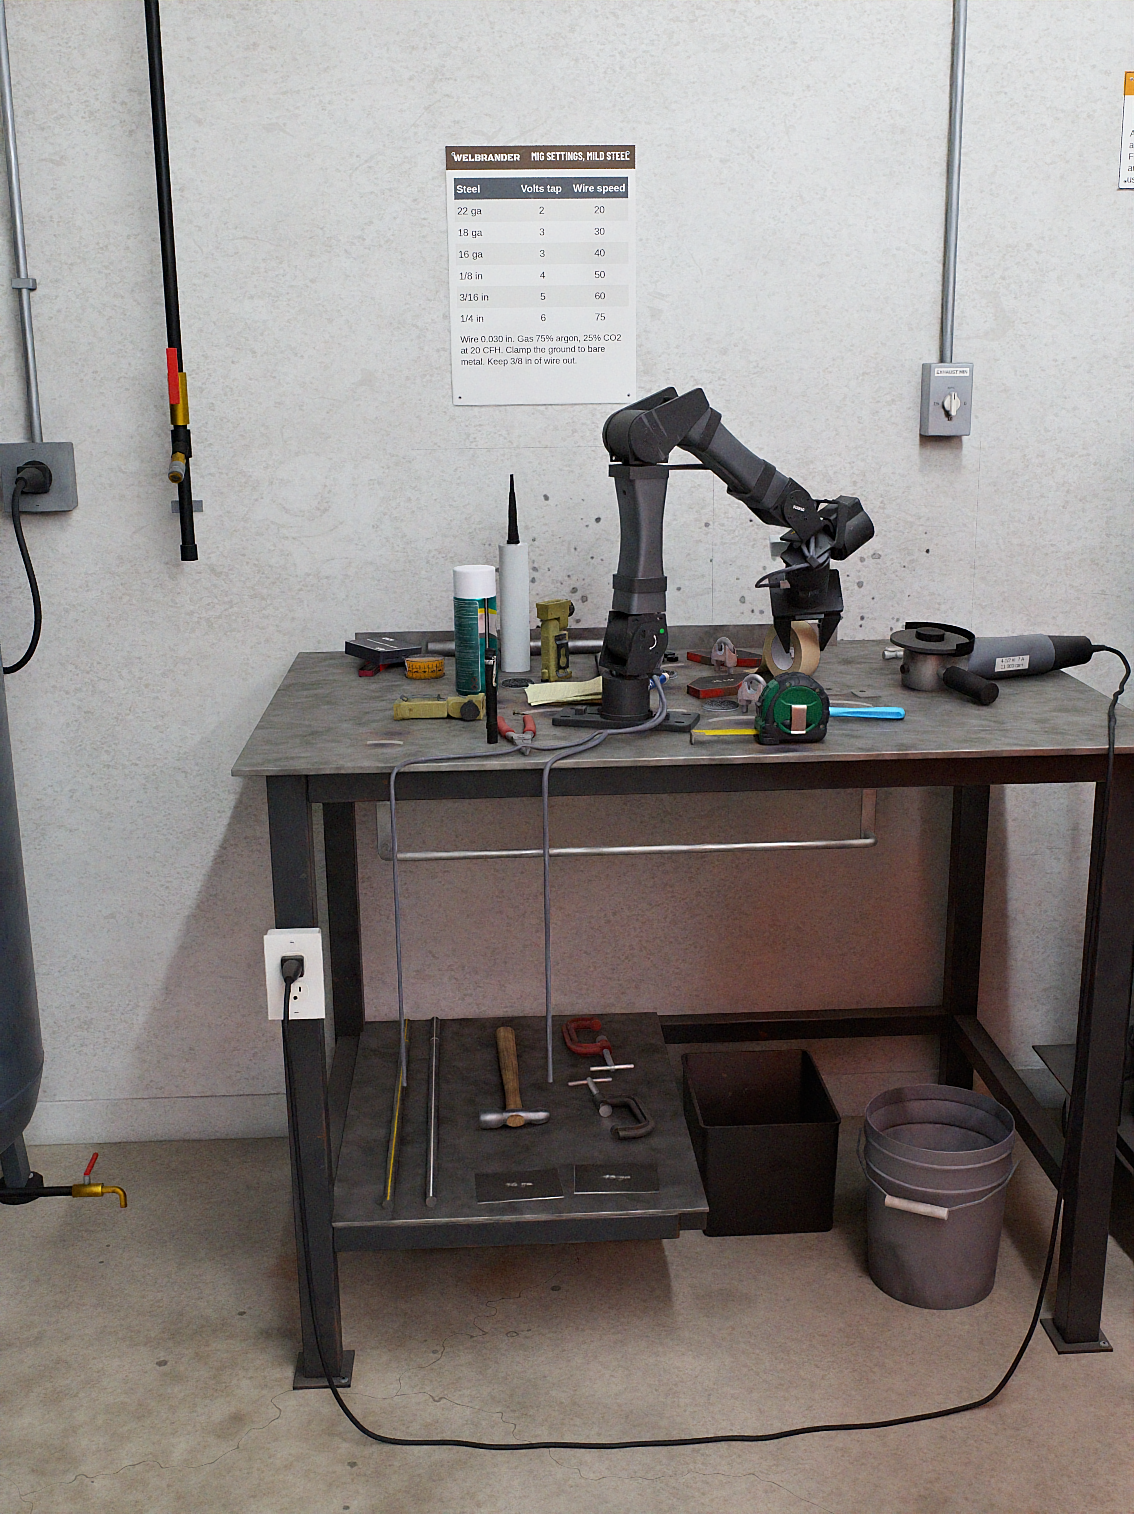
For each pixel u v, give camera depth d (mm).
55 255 2525
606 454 2651
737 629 2662
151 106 2404
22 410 2582
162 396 2589
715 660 2475
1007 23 2515
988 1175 2320
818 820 2834
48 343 2558
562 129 2519
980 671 2363
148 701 2714
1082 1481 2013
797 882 2861
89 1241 2587
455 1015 2890
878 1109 2482
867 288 2607
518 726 2150
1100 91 2548
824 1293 2423
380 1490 2015
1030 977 2934
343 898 2712
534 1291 2438
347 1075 2624
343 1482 2030
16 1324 2367
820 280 2599
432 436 2629
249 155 2503
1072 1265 2248
